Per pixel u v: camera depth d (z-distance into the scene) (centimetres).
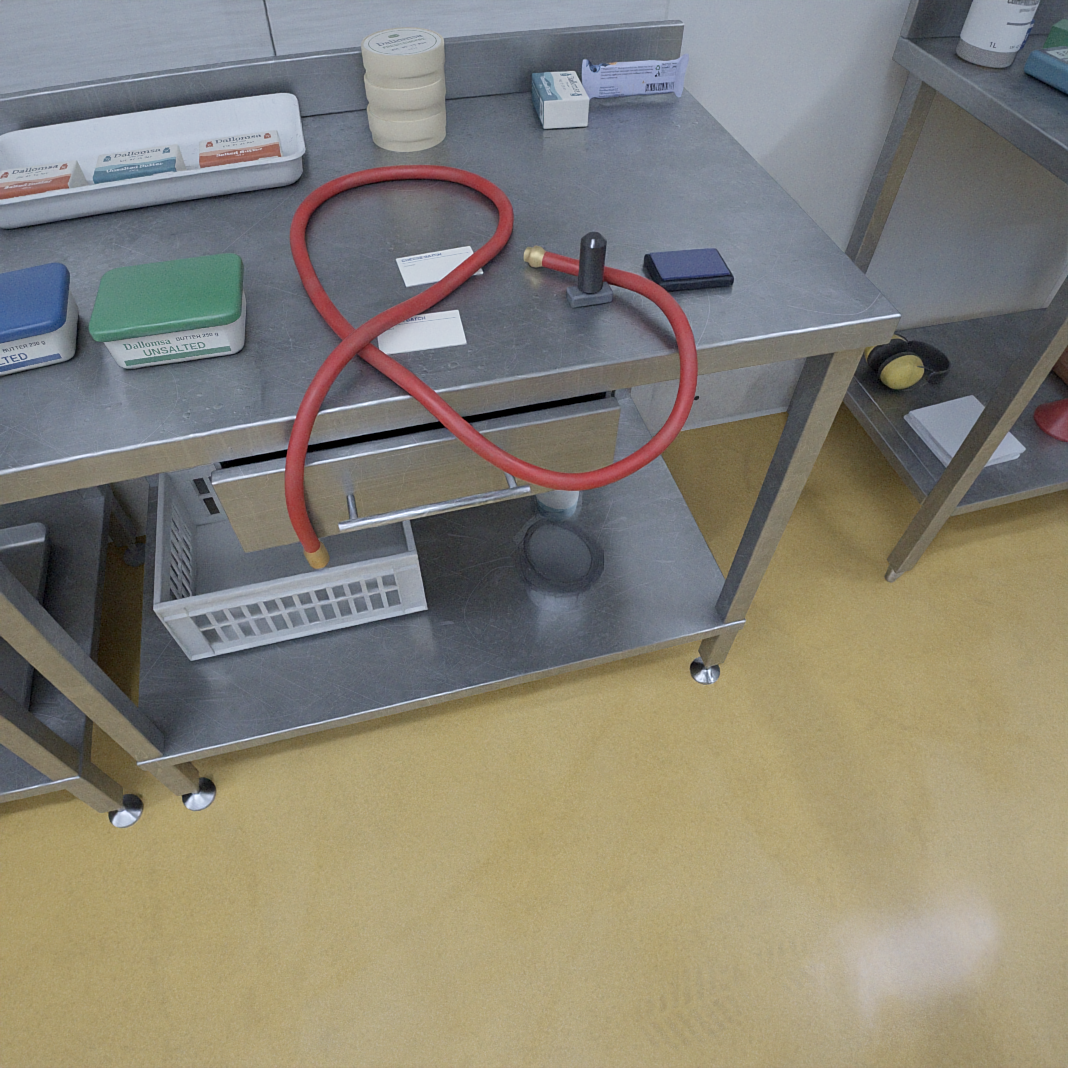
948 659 149.0
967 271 173.9
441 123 97.8
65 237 85.4
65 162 88.0
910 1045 108.4
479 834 127.8
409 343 73.0
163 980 112.9
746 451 183.8
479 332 74.5
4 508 142.3
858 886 122.7
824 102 130.9
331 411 67.7
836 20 119.6
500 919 119.5
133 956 114.8
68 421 66.5
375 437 84.8
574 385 73.1
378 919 119.2
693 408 184.1
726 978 114.4
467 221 87.2
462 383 69.8
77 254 83.1
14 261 82.4
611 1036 109.5
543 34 104.3
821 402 87.7
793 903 121.1
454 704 142.5
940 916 119.6
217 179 88.1
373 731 138.9
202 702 118.4
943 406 153.5
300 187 92.1
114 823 126.7
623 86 106.1
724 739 138.6
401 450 71.2
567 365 71.5
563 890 122.3
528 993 113.0
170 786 121.1
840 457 183.0
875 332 78.4
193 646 120.0
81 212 86.7
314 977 113.8
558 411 74.1
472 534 139.6
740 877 123.7
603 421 75.5
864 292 79.7
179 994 111.8
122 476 66.7
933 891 122.1
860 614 155.5
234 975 113.7
